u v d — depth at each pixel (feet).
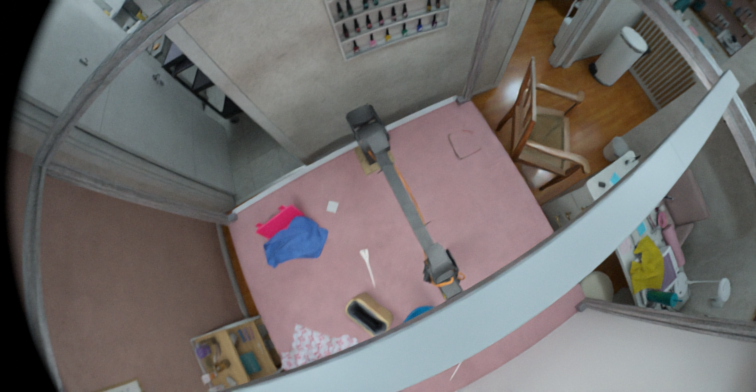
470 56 5.543
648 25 5.954
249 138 7.176
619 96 7.614
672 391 1.012
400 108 6.439
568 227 0.478
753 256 2.474
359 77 4.666
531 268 0.455
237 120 7.135
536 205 3.847
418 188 3.931
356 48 3.781
